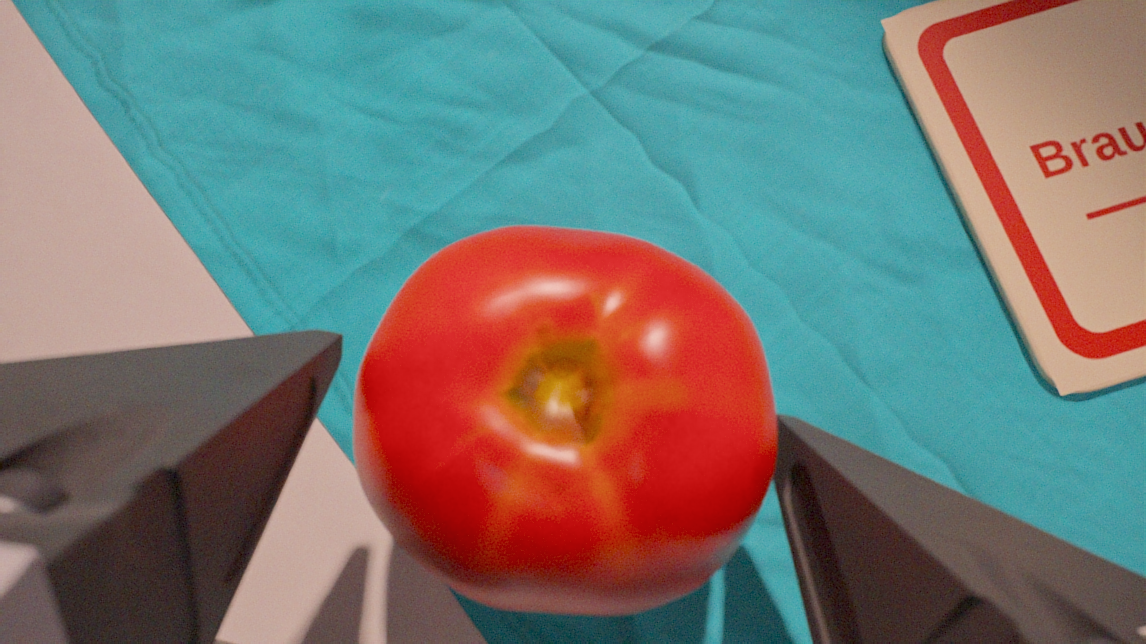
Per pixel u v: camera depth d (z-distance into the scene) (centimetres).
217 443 6.1
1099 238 14.0
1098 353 13.5
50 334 14.9
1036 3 15.4
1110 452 13.3
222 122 15.8
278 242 15.1
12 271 15.3
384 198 15.2
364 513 13.7
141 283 15.1
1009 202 14.3
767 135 15.2
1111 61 15.0
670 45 15.8
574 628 13.0
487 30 16.0
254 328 14.6
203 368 7.5
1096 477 13.2
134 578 5.2
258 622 13.3
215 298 14.9
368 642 13.1
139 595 5.3
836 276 14.3
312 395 9.3
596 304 8.8
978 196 14.4
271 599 13.4
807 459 9.6
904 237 14.5
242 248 15.1
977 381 13.7
